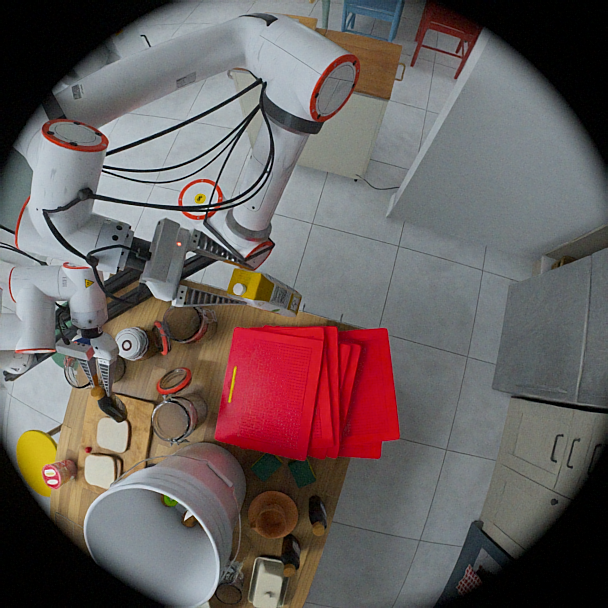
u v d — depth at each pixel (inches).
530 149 41.25
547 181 46.15
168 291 17.08
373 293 73.22
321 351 32.06
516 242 68.62
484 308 72.29
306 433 30.94
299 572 31.24
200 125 82.18
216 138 81.27
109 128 82.93
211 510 21.65
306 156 71.41
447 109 41.58
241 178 78.91
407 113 82.20
